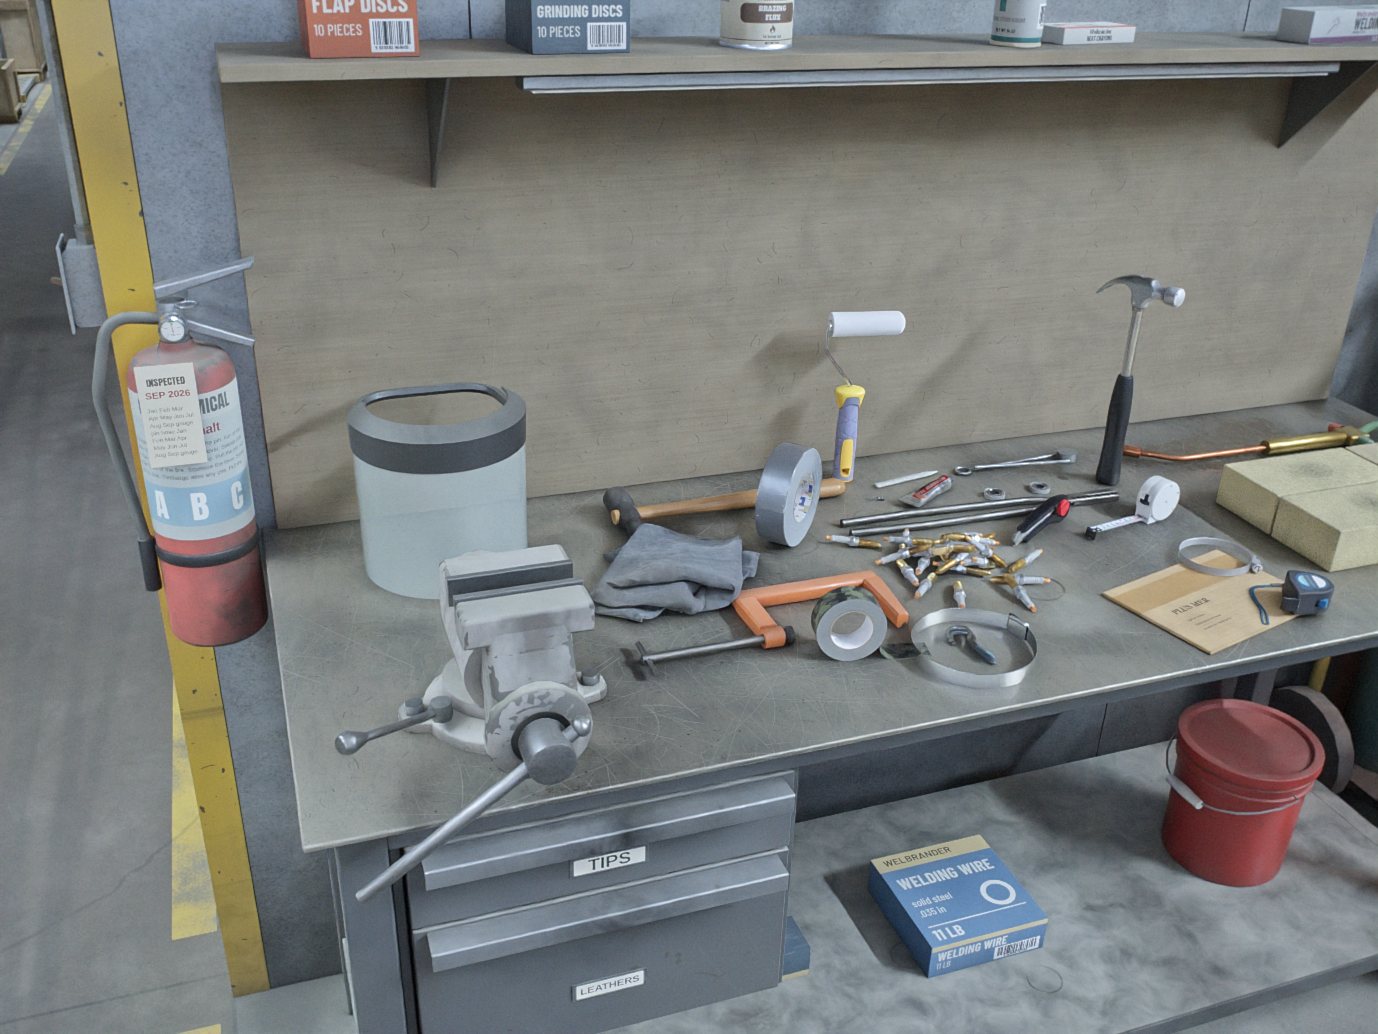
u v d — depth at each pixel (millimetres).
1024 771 2576
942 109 1847
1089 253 2041
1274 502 1827
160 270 1622
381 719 1391
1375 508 1787
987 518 1859
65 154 1577
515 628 1205
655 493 1921
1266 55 1778
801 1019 1920
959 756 2494
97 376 1563
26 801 2593
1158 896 2174
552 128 1672
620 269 1788
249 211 1591
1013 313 2041
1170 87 1959
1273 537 1838
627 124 1703
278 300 1649
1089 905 2151
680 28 1711
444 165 1646
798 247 1865
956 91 1842
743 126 1758
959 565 1714
